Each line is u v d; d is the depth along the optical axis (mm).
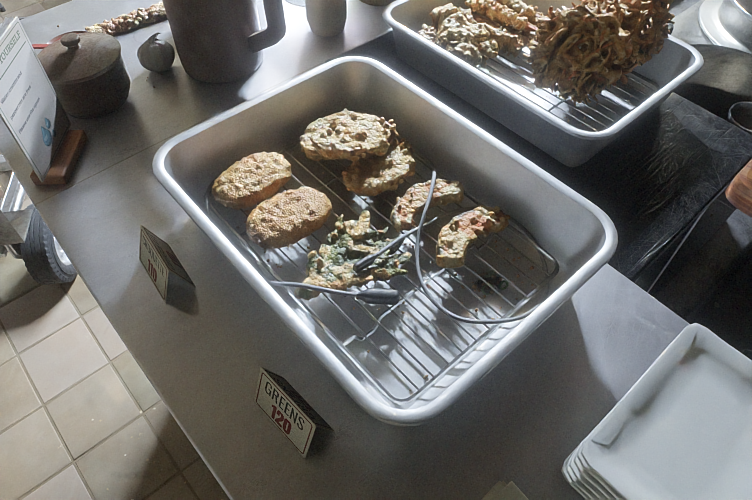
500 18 865
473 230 559
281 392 450
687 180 721
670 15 765
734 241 813
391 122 626
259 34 726
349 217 620
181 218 619
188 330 532
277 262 581
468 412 484
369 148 595
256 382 500
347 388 413
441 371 483
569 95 789
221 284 565
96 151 686
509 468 454
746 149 761
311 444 466
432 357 515
